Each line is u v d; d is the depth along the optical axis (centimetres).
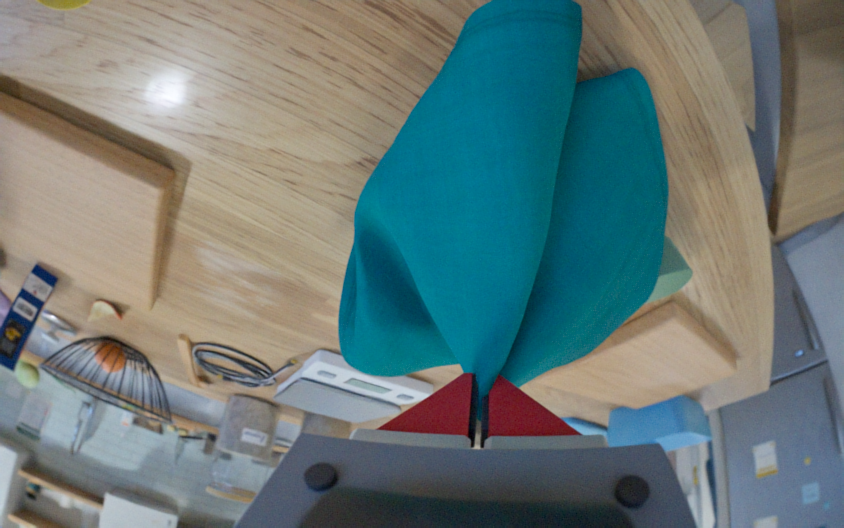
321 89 12.1
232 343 38.5
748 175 9.4
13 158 13.4
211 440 175.1
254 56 10.9
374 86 11.7
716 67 6.5
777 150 9.9
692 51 6.6
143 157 15.5
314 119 13.4
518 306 8.9
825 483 37.0
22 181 15.2
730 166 9.6
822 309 59.9
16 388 148.4
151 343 45.5
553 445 6.7
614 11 6.8
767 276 13.9
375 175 13.0
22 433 142.1
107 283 26.4
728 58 45.8
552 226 10.3
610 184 9.9
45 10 7.5
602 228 9.9
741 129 7.9
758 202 10.2
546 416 8.1
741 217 11.5
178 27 9.6
